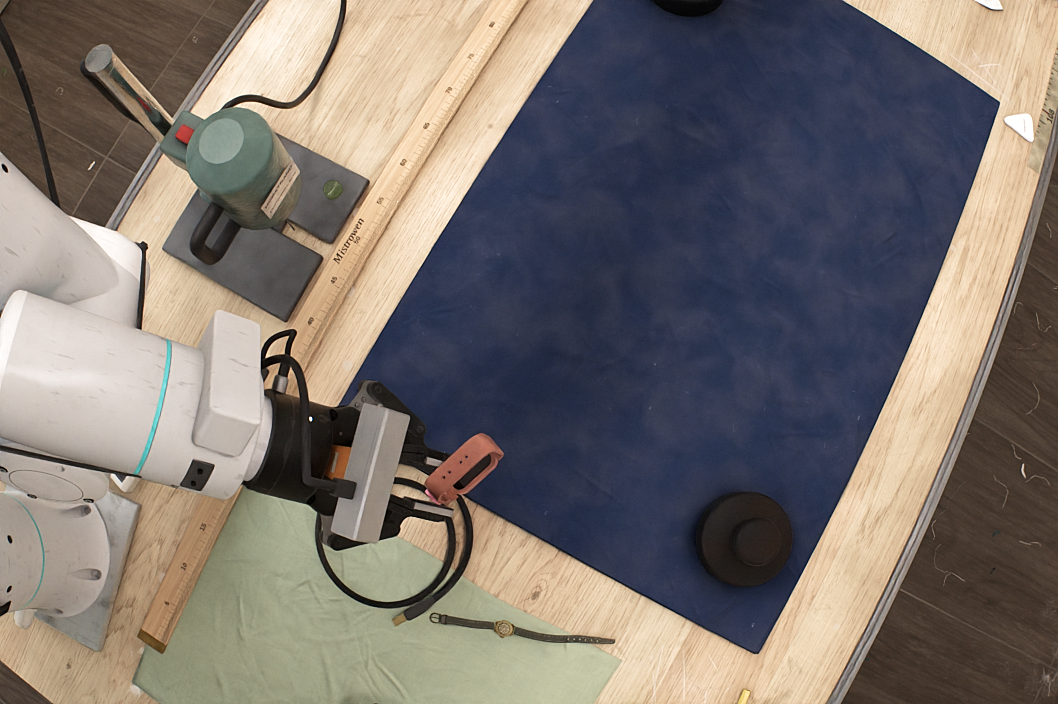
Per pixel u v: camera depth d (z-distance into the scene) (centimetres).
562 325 88.0
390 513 64.0
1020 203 93.1
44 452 50.7
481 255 88.8
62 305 48.3
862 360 88.5
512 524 85.4
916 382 89.1
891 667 169.0
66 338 46.2
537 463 85.7
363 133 91.3
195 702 80.9
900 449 87.9
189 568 82.6
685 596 84.1
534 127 91.3
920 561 172.9
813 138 92.3
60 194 179.5
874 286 89.8
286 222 89.1
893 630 170.4
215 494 54.2
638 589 84.0
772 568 81.6
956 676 168.9
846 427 87.3
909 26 96.4
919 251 90.7
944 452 88.0
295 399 58.4
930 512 86.3
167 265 88.3
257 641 82.4
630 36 93.5
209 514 83.6
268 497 84.8
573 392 86.9
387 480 55.4
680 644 84.0
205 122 64.0
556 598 84.4
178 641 81.9
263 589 83.3
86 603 80.0
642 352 87.8
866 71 94.1
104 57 56.2
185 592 82.1
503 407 86.5
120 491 84.3
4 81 184.0
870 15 96.3
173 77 184.8
